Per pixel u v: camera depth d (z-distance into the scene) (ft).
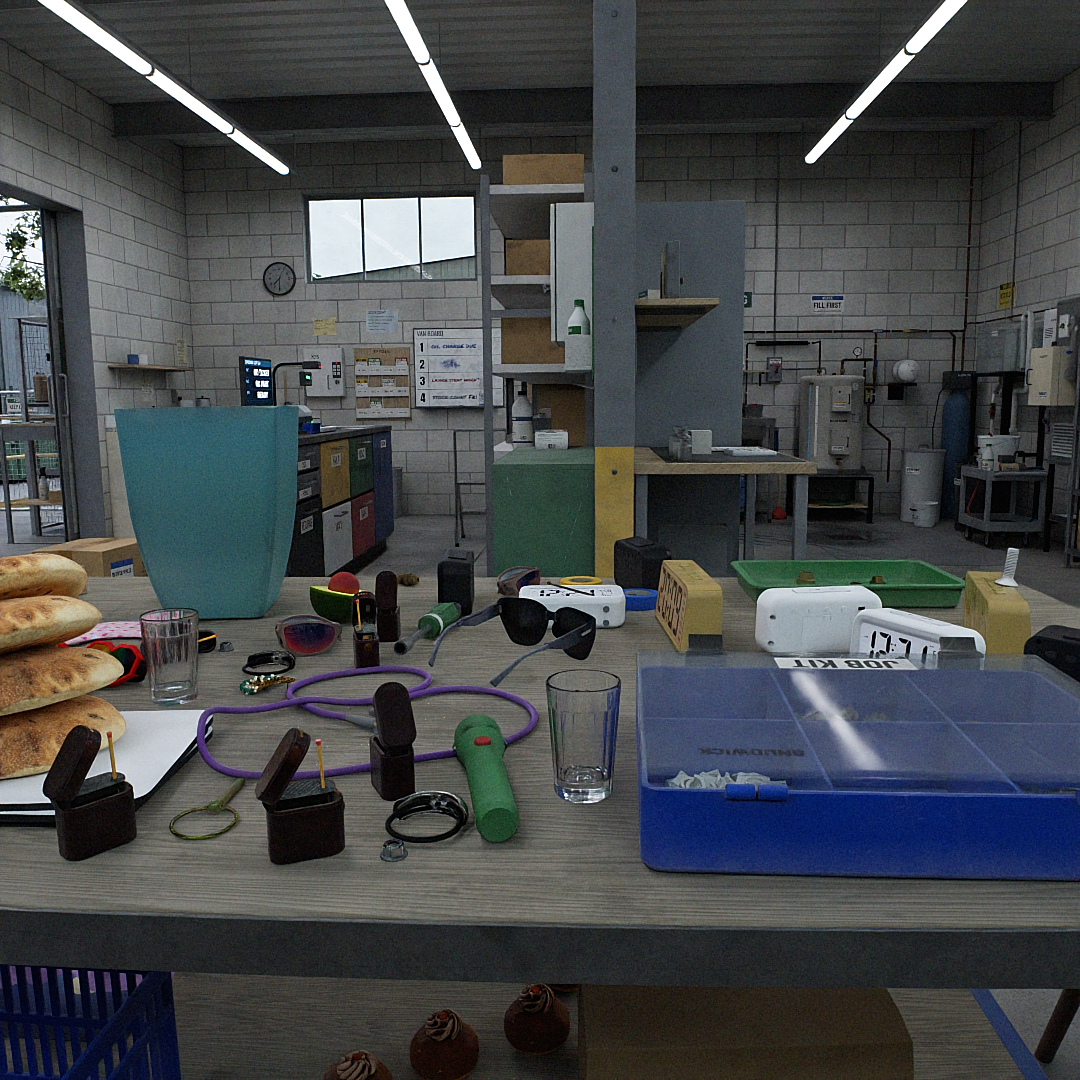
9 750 2.166
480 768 2.148
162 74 17.434
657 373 11.424
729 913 1.700
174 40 19.188
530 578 4.398
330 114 23.149
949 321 27.104
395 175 27.261
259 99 23.083
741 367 11.363
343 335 28.041
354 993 4.511
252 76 21.490
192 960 1.724
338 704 2.846
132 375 24.572
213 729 2.680
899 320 27.171
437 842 1.987
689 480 11.601
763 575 4.694
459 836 2.014
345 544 18.005
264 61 20.667
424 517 28.172
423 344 27.913
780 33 19.212
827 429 25.859
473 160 23.819
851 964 1.660
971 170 26.234
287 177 27.421
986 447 21.683
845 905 1.720
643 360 11.409
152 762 2.282
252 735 2.631
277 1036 4.196
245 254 27.821
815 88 22.494
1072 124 21.368
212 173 27.508
